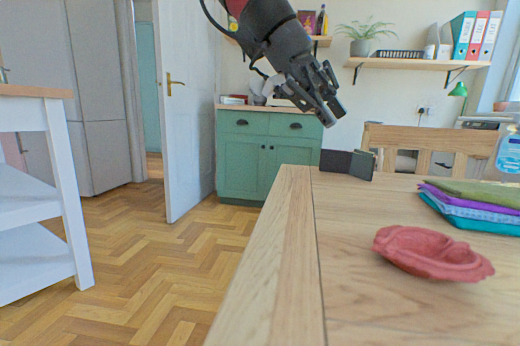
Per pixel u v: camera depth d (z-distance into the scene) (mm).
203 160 2342
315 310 168
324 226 293
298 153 2059
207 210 2177
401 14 2038
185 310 1105
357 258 232
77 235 1114
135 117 2641
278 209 335
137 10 4503
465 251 216
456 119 2192
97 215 1968
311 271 209
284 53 388
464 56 1814
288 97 397
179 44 1742
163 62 1577
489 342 151
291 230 278
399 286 197
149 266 1389
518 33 1843
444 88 2136
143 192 2528
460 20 1784
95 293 1173
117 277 1288
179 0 1687
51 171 2216
